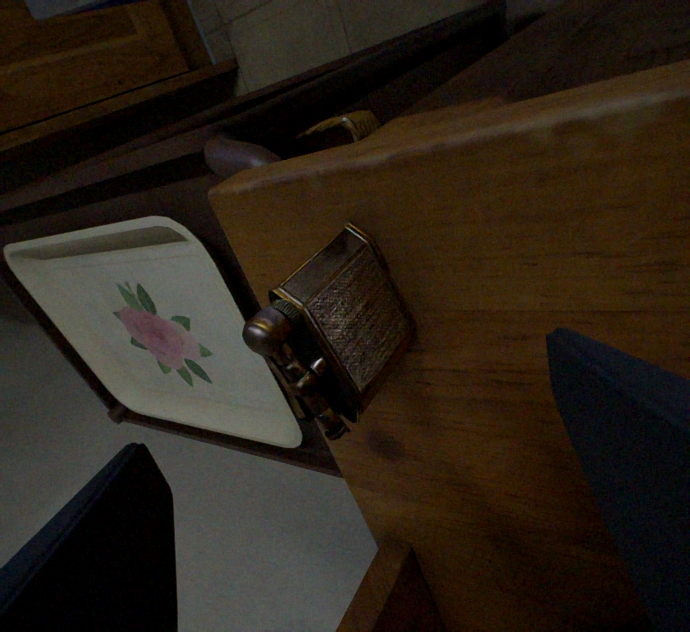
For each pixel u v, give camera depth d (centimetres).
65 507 6.1
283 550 59.9
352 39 91.1
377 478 22.2
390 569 24.5
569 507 16.7
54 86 76.4
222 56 107.1
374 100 84.4
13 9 71.0
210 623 54.9
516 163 10.1
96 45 81.5
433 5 81.1
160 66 91.1
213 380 60.5
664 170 8.9
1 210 54.6
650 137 8.7
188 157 37.4
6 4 70.2
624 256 10.3
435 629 29.6
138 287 54.3
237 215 15.3
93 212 49.3
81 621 5.5
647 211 9.5
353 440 21.0
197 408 67.3
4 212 59.0
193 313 52.1
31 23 73.0
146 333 61.1
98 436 98.4
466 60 73.3
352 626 22.8
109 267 54.6
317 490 66.3
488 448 16.8
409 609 25.9
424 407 17.0
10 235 62.7
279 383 50.8
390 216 12.5
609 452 5.7
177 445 86.4
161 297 53.2
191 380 63.7
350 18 88.8
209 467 78.2
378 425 19.3
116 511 6.5
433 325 14.3
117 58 84.2
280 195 13.9
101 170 40.6
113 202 46.4
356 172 12.1
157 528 7.3
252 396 58.1
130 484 6.9
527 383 13.9
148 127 132.8
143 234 46.0
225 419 63.5
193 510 71.1
